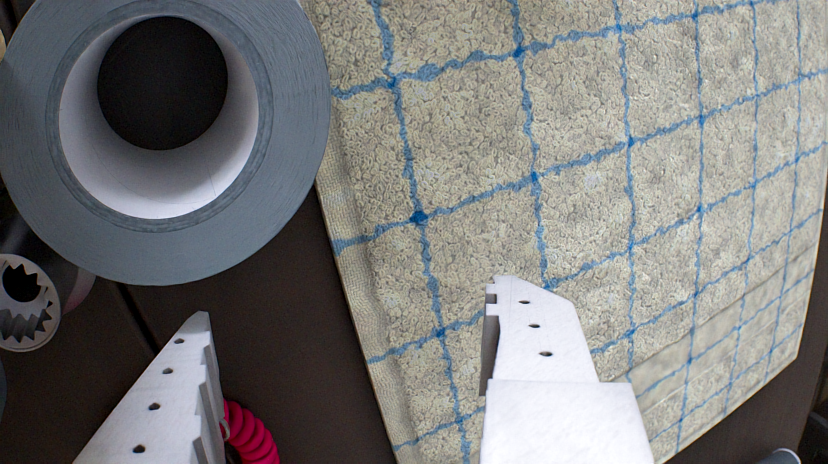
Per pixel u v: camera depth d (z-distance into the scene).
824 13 0.207
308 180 0.094
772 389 0.306
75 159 0.082
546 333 0.096
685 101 0.184
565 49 0.158
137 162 0.114
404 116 0.146
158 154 0.125
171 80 0.125
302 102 0.090
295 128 0.091
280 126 0.089
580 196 0.178
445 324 0.173
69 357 0.135
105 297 0.134
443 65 0.146
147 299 0.139
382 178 0.149
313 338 0.163
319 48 0.088
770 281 0.249
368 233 0.153
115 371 0.141
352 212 0.149
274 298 0.154
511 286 0.116
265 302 0.153
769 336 0.268
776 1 0.190
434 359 0.176
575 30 0.157
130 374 0.143
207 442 0.076
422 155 0.152
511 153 0.162
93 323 0.135
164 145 0.129
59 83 0.073
